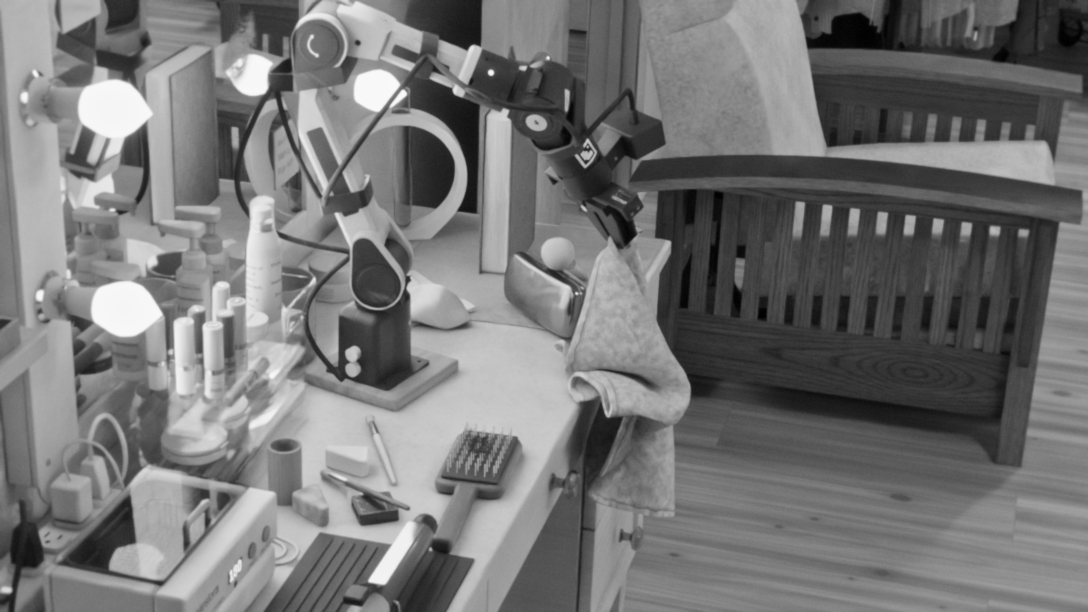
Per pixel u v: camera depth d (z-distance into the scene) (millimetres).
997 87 4125
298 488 2013
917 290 3687
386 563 1818
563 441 2193
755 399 3958
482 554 1941
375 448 2133
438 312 2406
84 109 1751
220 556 1740
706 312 3819
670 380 2274
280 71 2158
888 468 3713
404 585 1821
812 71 4212
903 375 3761
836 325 3757
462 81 2044
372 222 2190
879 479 3673
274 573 1895
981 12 4910
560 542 2537
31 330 1566
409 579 1837
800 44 4038
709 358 3851
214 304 1998
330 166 2161
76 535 1885
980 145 4108
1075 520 3560
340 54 2087
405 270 2225
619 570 2758
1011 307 4314
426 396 2252
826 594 3300
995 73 4153
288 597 1852
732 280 3774
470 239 2688
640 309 2259
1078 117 5710
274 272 2072
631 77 4695
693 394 3969
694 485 3625
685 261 4051
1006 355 3692
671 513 2406
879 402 3967
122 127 1750
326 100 2155
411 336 2398
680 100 3697
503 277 2571
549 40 3477
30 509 1971
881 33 5436
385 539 1961
